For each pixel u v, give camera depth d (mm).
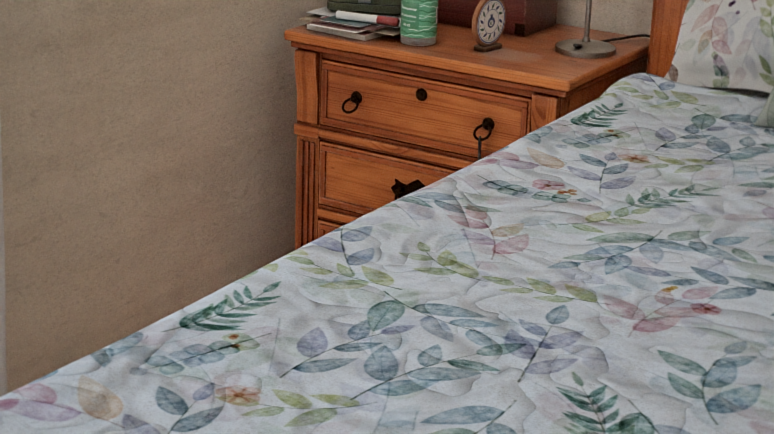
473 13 3222
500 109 2965
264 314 1769
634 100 2679
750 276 1935
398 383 1615
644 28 3243
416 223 2066
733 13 2787
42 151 2793
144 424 1510
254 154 3362
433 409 1562
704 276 1929
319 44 3125
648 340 1740
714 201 2202
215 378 1611
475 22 3006
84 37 2825
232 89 3245
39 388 1560
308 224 3292
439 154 3065
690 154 2411
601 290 1874
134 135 3003
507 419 1547
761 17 2744
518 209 2141
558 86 2866
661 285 1896
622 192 2226
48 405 1531
